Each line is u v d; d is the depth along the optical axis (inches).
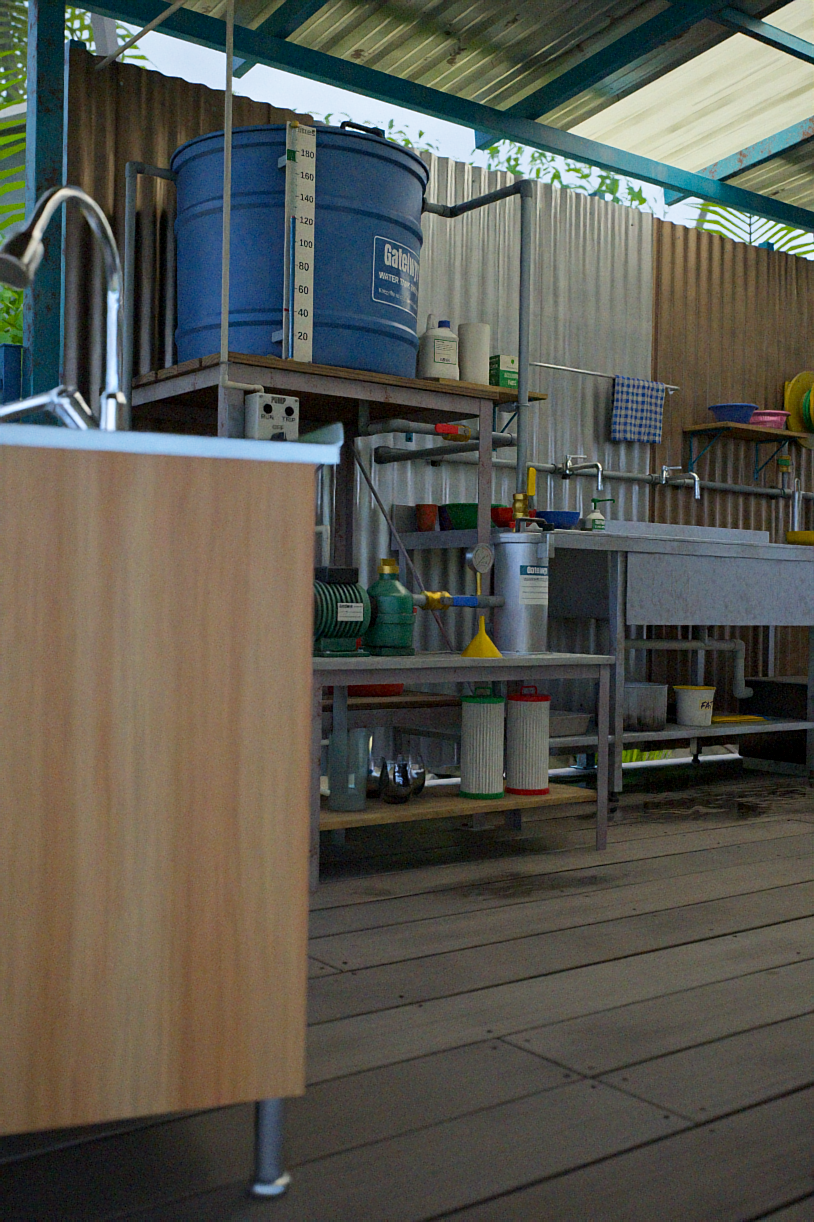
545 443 186.64
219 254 130.95
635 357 197.50
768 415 218.10
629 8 165.31
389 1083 66.11
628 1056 70.61
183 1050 50.86
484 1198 53.62
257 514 51.80
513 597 129.70
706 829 143.37
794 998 81.67
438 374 166.51
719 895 110.23
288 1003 52.48
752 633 216.35
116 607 49.72
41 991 48.78
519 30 169.19
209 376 124.24
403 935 95.35
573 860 124.20
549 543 128.56
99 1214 51.55
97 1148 57.71
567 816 150.39
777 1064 69.74
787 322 220.84
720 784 179.40
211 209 131.12
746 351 214.46
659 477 196.47
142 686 50.12
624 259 195.79
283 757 52.30
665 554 165.30
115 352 65.03
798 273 222.57
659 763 202.06
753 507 216.11
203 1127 60.21
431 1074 67.47
